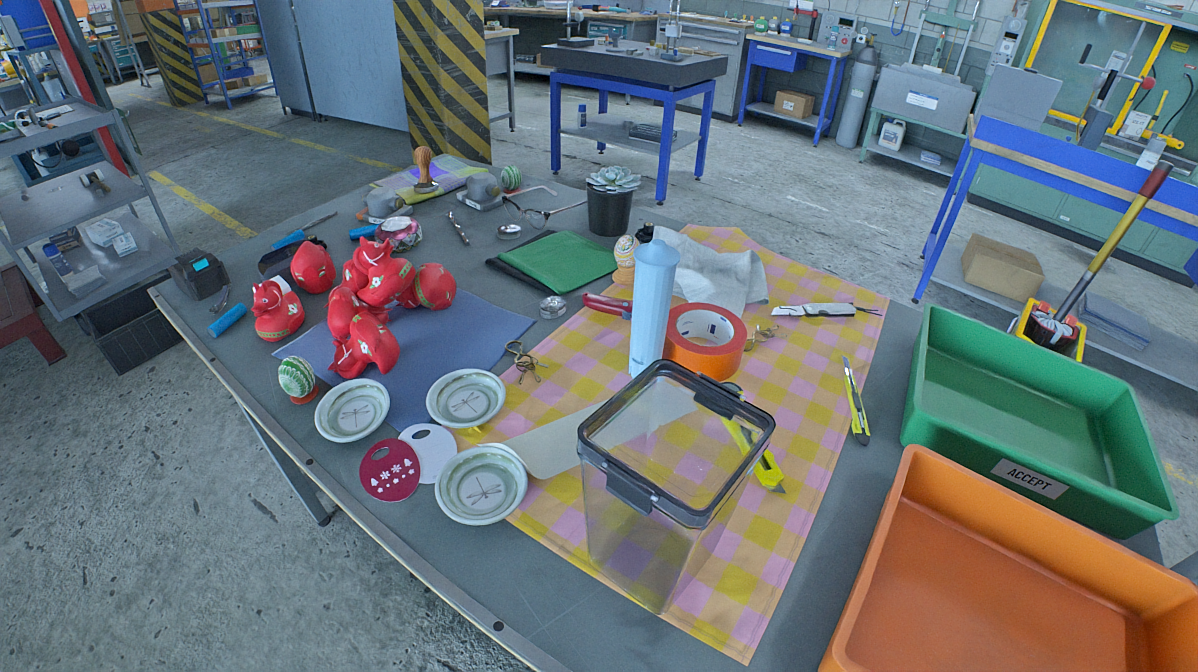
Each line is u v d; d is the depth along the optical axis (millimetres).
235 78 5289
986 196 3498
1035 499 514
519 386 642
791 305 797
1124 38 2826
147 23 4803
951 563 460
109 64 7767
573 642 407
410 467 534
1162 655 351
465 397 610
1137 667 362
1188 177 2587
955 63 3643
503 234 924
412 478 524
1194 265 1874
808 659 397
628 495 322
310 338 691
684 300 802
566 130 3132
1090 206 3064
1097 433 606
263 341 682
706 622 424
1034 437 598
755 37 3985
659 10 4815
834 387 666
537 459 557
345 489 507
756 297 806
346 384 592
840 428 610
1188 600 356
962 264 2374
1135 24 2740
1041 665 373
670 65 2452
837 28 3639
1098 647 381
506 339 710
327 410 572
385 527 477
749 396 647
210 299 759
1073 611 411
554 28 5603
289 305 686
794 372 686
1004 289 2165
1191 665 318
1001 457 511
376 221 965
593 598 440
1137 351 1905
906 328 784
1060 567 436
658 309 577
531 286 814
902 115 3642
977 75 3593
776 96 4415
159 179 3421
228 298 762
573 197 1084
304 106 4486
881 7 3727
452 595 431
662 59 2538
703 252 905
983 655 385
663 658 399
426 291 697
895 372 698
